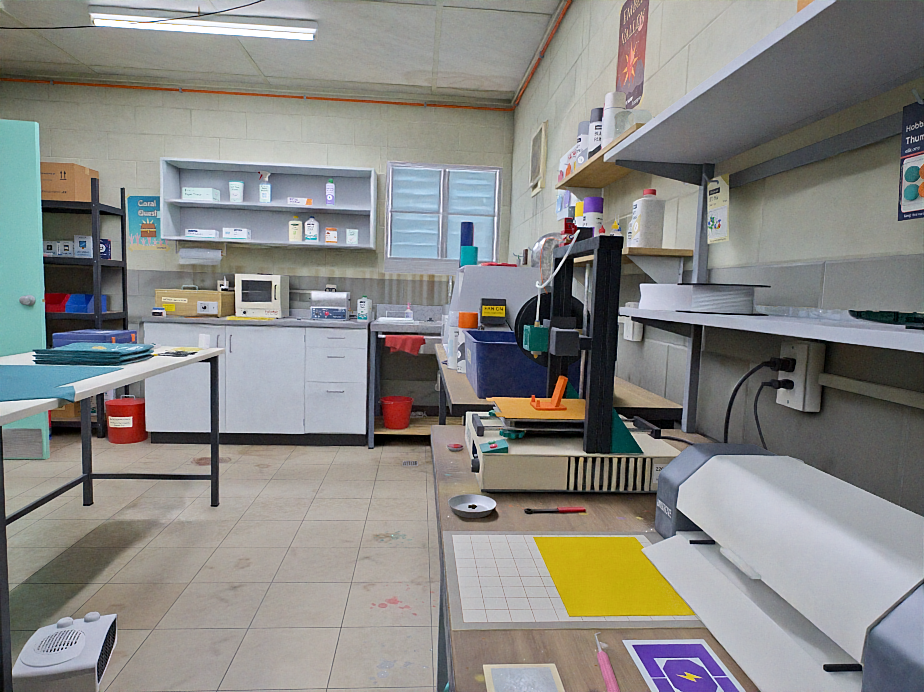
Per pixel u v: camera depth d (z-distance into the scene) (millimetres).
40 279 3475
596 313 924
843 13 637
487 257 4611
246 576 2250
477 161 4524
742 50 1280
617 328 953
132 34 3528
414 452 4041
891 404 852
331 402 4036
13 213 3419
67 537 2532
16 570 2233
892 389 830
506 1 2967
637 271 1862
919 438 803
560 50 3014
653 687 489
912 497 811
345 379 4028
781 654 509
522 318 1252
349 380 4030
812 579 501
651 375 1727
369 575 2291
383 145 4458
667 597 634
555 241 2570
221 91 4312
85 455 2864
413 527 2768
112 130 4301
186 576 2233
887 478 855
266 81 4246
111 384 1841
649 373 1742
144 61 3957
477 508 874
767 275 1164
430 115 4462
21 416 1425
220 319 3904
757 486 643
